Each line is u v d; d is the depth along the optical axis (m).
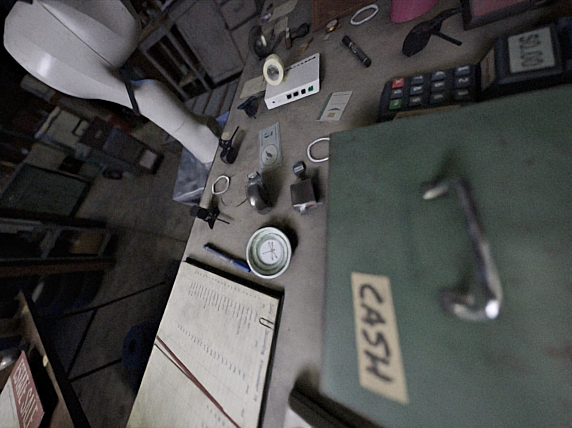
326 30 0.395
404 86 0.229
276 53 0.474
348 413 0.166
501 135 0.120
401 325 0.110
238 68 1.821
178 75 2.625
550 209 0.098
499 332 0.092
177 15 1.452
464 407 0.088
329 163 0.176
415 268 0.116
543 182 0.103
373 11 0.351
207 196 0.392
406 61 0.274
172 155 2.166
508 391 0.084
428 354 0.100
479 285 0.083
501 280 0.097
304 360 0.198
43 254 1.446
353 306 0.125
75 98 3.078
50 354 0.484
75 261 1.621
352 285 0.130
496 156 0.117
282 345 0.214
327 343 0.124
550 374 0.081
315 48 0.399
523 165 0.110
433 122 0.144
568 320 0.083
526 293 0.092
